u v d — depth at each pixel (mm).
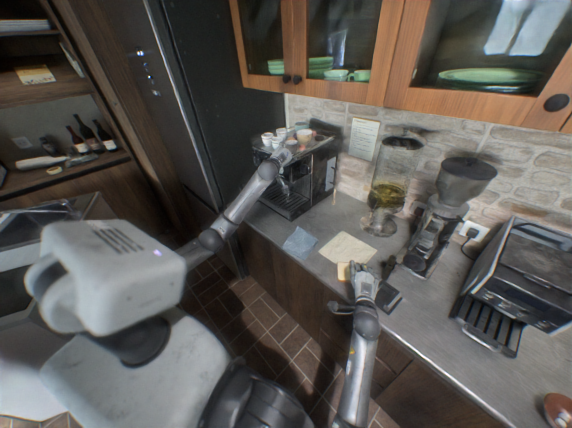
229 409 318
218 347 355
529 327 732
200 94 1042
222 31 991
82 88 1551
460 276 896
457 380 636
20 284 967
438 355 687
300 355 1495
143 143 1506
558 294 539
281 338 1587
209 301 1850
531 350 682
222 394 331
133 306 228
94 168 1809
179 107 1018
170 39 886
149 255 261
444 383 704
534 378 628
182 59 933
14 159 1749
